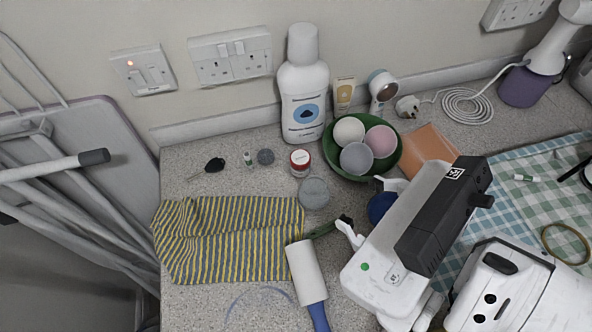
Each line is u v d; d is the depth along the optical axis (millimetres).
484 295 215
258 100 678
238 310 510
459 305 226
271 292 524
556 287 232
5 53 460
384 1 556
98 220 817
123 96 578
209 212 608
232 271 543
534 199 512
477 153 675
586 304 223
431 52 696
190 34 511
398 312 270
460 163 281
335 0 529
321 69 542
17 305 720
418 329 268
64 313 860
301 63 511
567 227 478
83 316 934
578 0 550
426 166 365
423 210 260
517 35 724
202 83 561
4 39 428
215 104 655
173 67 554
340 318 500
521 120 725
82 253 929
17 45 455
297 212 604
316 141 705
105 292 1073
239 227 585
